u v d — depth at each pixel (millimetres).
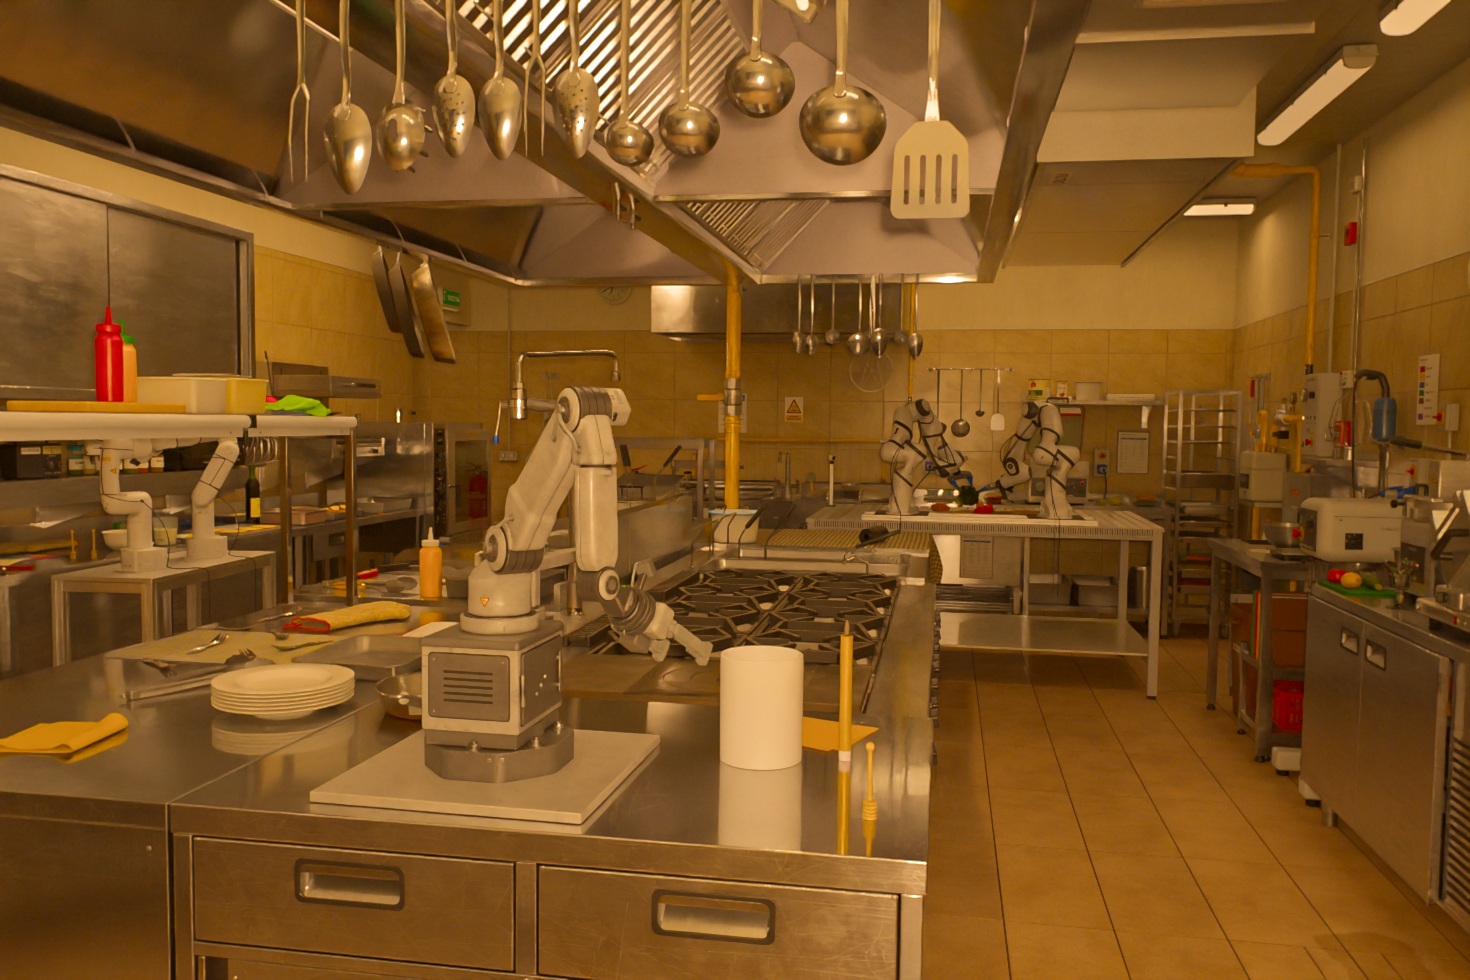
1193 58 3482
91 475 4823
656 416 9120
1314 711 4130
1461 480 3660
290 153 1539
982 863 3804
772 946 1536
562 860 1581
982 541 7940
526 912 1595
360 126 1526
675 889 1555
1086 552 8602
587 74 1471
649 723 2159
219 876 1676
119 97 2893
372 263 5130
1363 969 3090
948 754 5056
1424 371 4987
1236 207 7523
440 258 4884
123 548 4188
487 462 7807
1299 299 6827
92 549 4658
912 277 5488
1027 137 2699
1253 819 4264
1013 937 3258
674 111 1431
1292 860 3864
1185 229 8353
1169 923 3362
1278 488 6957
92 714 2176
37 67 2639
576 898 1581
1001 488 6777
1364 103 5311
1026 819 4234
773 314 7846
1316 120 5613
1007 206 3553
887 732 2116
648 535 4407
